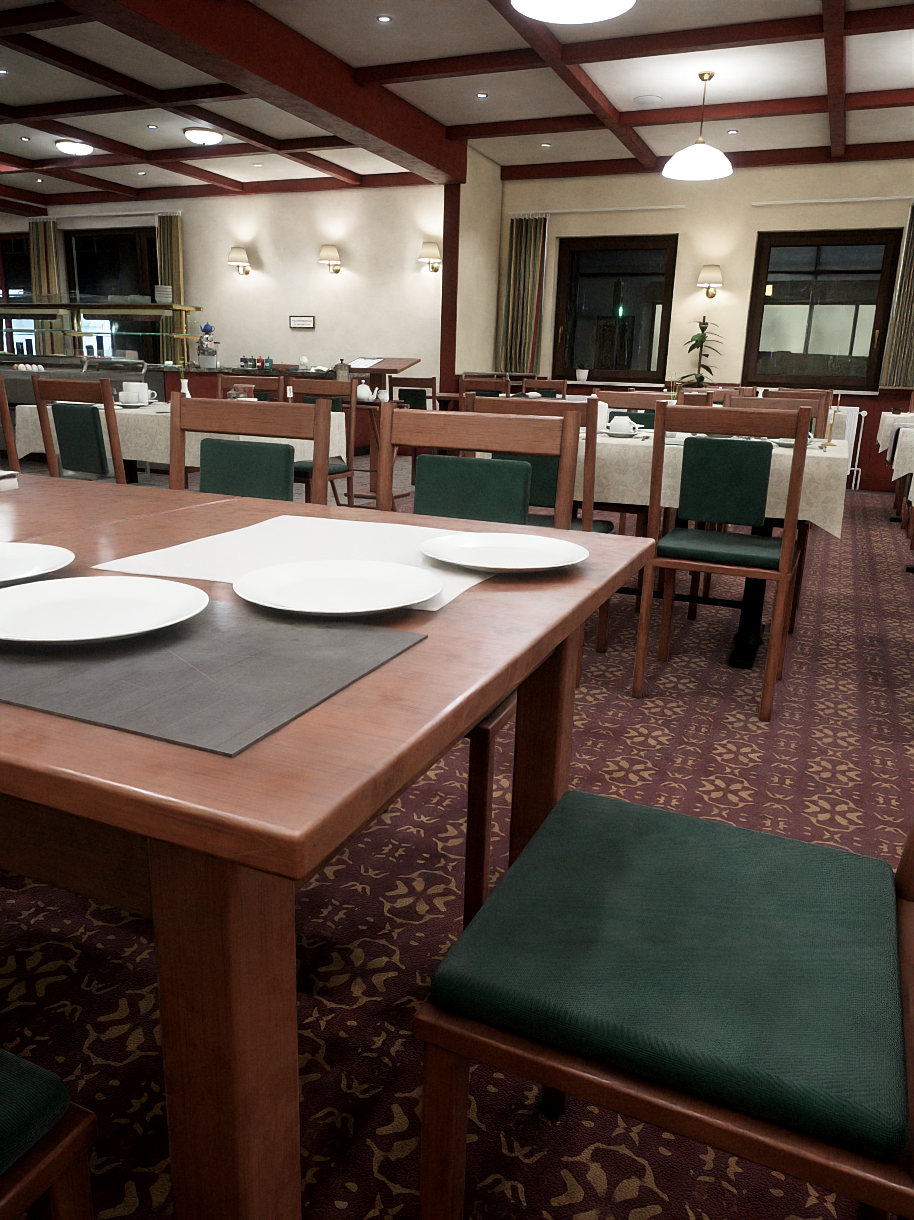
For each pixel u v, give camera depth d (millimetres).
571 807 1030
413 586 866
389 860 1775
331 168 8661
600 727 2473
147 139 7972
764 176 7760
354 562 932
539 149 7885
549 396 7769
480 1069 1253
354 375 9288
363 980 1427
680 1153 1128
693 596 3268
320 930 1549
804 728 2511
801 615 3709
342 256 9541
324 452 1822
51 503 1351
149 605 774
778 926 819
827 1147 626
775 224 7813
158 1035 1297
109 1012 1339
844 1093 630
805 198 7674
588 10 3412
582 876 890
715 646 3246
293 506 1395
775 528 5830
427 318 9319
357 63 5784
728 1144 643
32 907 1588
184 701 580
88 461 3116
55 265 10951
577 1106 1195
